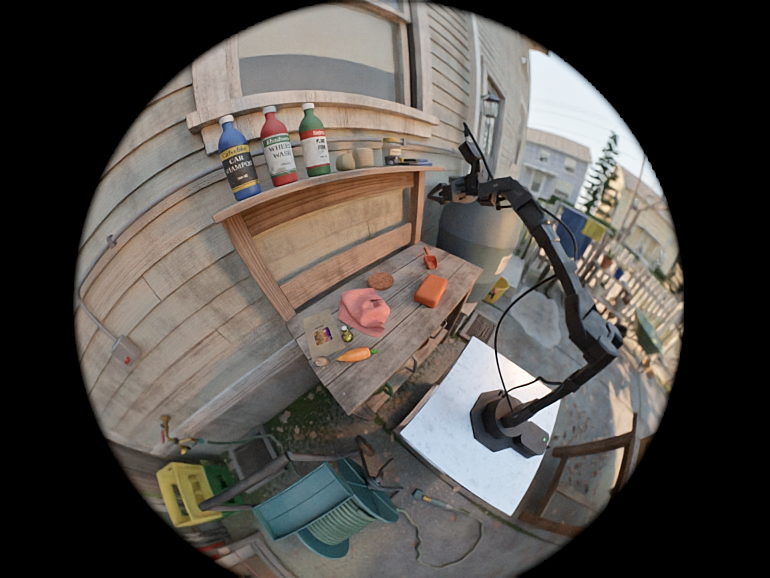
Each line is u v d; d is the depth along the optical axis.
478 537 0.342
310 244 0.650
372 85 0.610
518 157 2.272
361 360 0.509
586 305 0.145
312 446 0.897
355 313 0.605
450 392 0.482
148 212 0.161
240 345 0.616
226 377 0.613
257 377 0.747
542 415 0.359
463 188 0.299
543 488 0.438
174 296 0.327
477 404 0.434
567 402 0.827
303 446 0.891
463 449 0.354
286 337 0.804
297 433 0.952
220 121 0.142
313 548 0.197
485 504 0.517
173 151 0.133
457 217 0.830
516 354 1.257
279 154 0.275
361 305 0.612
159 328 0.300
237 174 0.238
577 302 0.149
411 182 0.746
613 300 1.030
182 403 0.429
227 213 0.242
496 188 0.237
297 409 1.081
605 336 0.114
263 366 0.748
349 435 0.960
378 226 0.862
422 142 0.697
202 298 0.410
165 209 0.202
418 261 0.879
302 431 0.967
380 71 0.539
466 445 0.361
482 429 0.378
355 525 0.321
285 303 0.592
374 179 0.599
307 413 1.064
